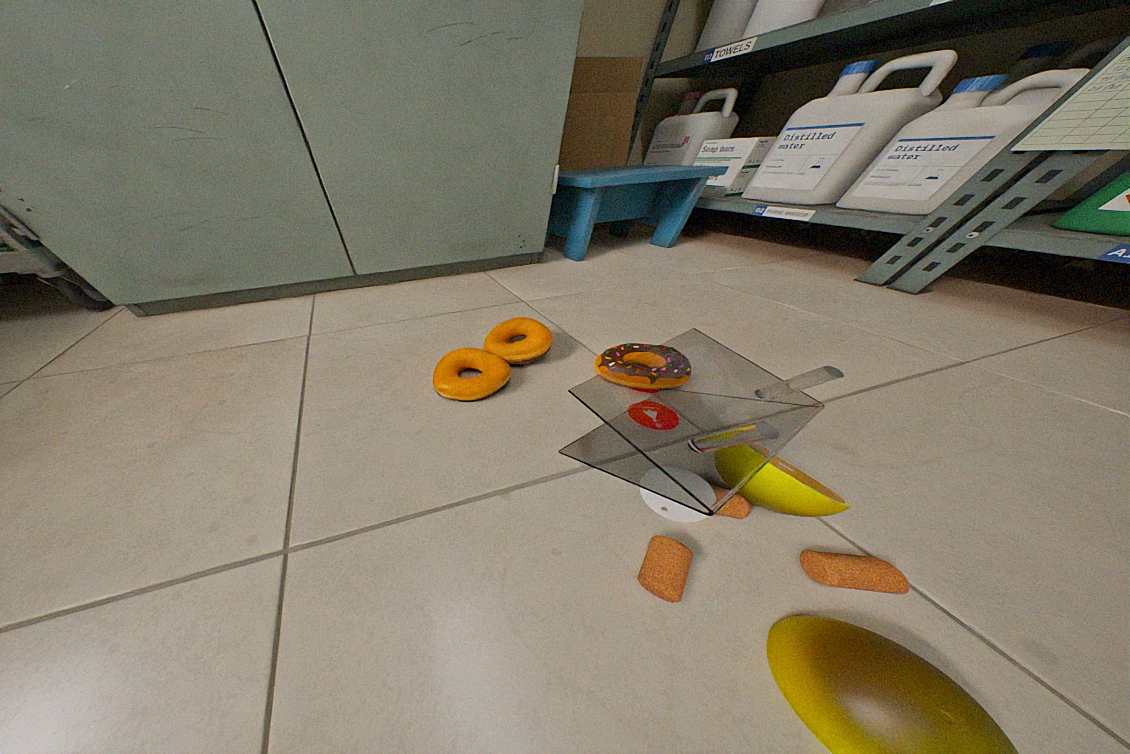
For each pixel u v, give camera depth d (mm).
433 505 262
